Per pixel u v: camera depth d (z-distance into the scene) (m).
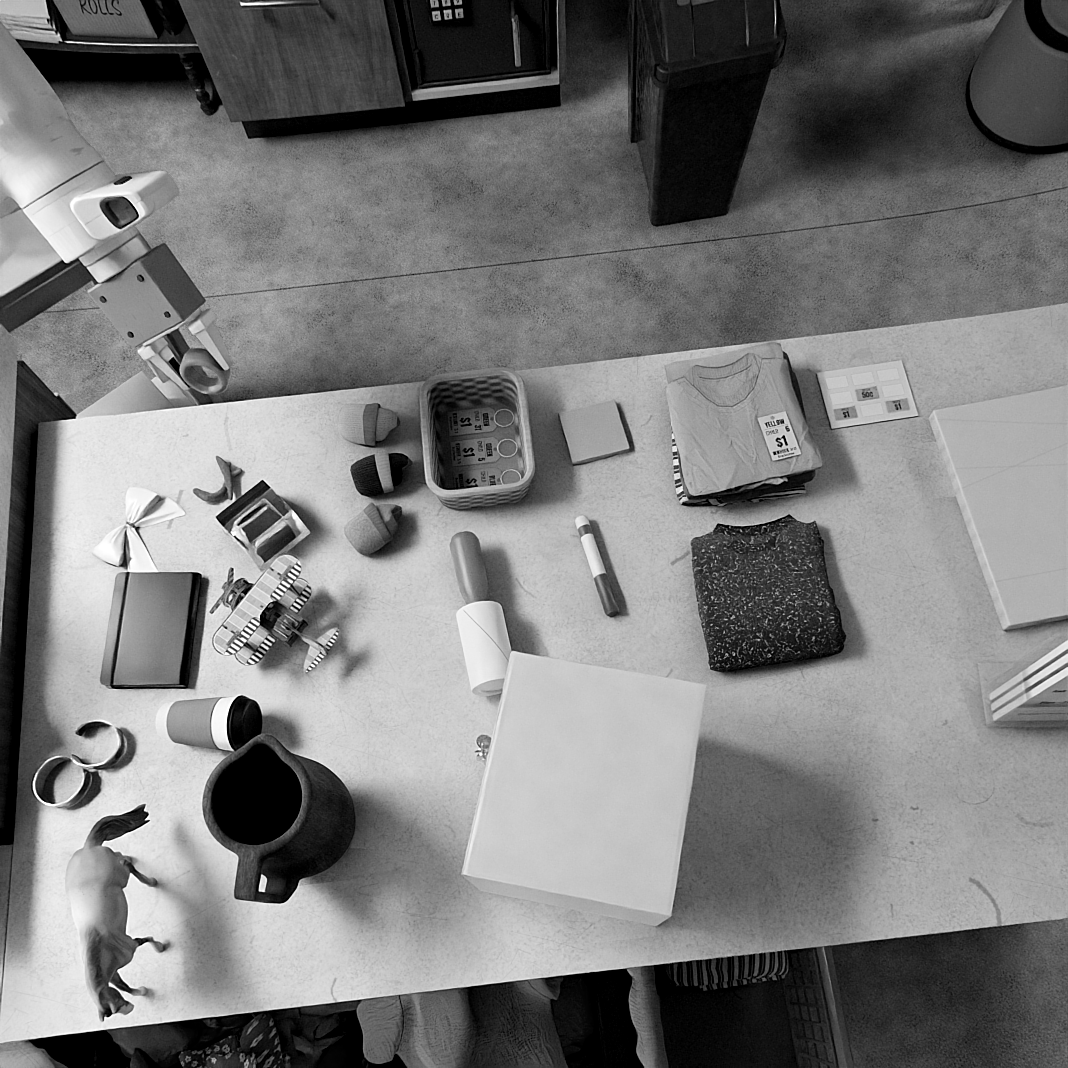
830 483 1.140
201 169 2.418
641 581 1.110
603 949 0.984
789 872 1.001
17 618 1.120
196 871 1.024
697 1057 1.731
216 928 1.005
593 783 0.865
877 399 1.170
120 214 0.833
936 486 1.133
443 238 2.330
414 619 1.106
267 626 1.047
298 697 1.081
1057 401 1.142
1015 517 1.097
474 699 1.073
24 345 2.274
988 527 1.095
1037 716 1.022
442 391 1.162
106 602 1.126
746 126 2.060
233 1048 1.476
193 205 2.386
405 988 0.980
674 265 2.281
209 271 2.324
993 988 1.758
